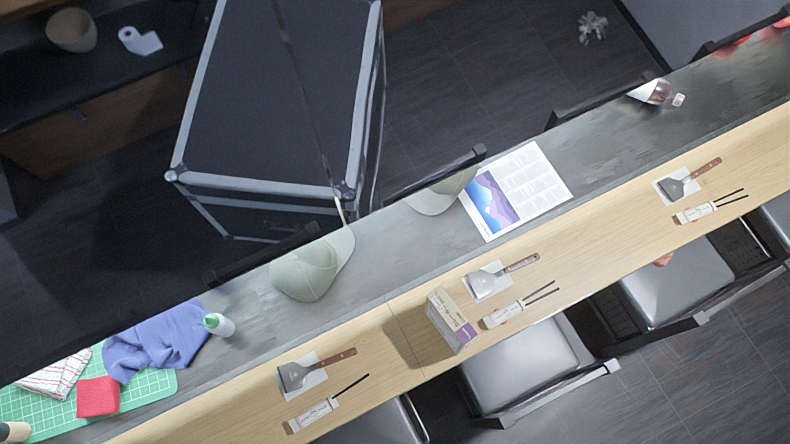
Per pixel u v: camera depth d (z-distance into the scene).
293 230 0.650
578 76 0.645
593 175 1.659
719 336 2.358
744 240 2.103
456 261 1.574
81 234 0.454
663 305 1.851
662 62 0.734
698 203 1.625
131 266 0.542
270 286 1.562
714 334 2.361
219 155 0.448
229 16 0.328
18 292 0.487
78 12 0.281
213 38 0.337
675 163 1.665
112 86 0.333
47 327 0.573
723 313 2.388
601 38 0.586
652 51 0.684
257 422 1.446
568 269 1.566
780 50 1.790
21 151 0.345
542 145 1.692
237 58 0.362
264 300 1.550
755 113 1.713
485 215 1.622
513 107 0.636
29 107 0.318
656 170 1.658
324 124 0.480
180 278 0.620
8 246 0.423
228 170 0.473
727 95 1.740
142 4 0.294
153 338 1.495
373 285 1.560
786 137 1.689
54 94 0.319
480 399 1.764
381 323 1.523
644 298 1.859
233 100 0.396
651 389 2.293
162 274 0.590
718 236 2.232
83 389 1.444
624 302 1.926
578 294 1.544
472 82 0.539
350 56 0.415
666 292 1.862
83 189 0.405
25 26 0.274
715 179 1.648
